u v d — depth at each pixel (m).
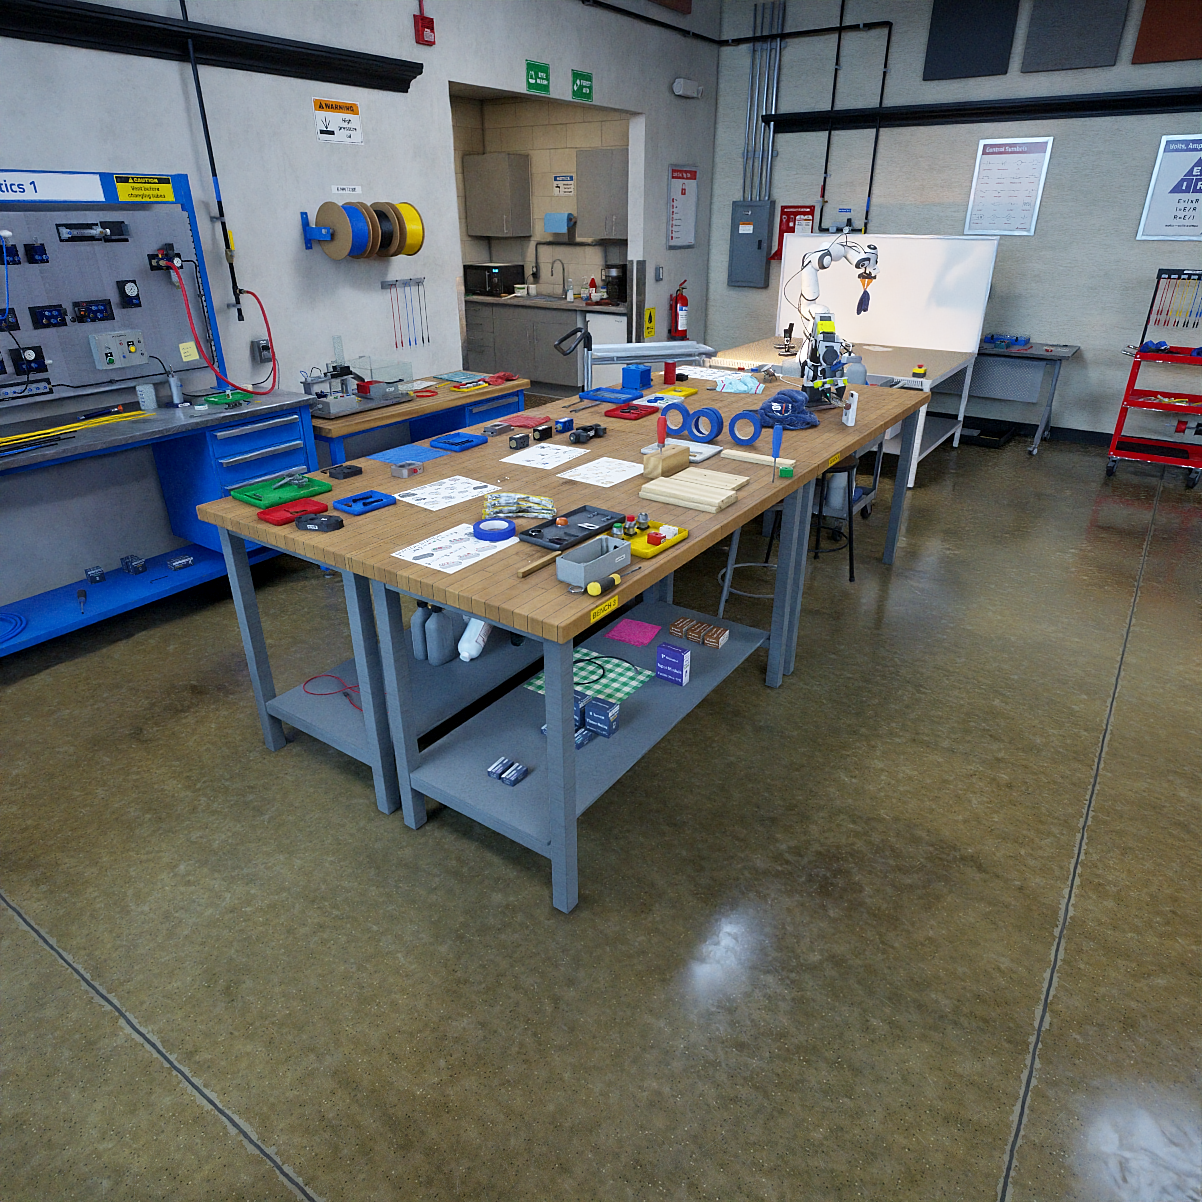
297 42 3.901
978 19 5.944
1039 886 2.272
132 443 3.214
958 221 6.516
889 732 2.940
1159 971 2.018
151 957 2.058
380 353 4.869
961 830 2.477
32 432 3.195
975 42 6.002
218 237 3.908
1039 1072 1.783
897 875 2.310
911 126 6.462
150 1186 1.576
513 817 2.218
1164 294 5.941
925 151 6.472
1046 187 6.112
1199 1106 1.715
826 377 3.309
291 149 4.102
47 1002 1.941
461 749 2.497
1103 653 3.461
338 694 2.780
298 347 4.406
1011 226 6.319
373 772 2.498
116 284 3.436
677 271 7.397
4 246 2.976
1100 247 6.056
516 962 2.044
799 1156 1.625
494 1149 1.637
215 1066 1.796
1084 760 2.790
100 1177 1.590
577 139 7.594
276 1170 1.602
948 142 6.363
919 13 6.173
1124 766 2.760
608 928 2.140
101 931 2.132
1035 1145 1.644
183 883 2.284
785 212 7.242
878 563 4.340
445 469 2.807
